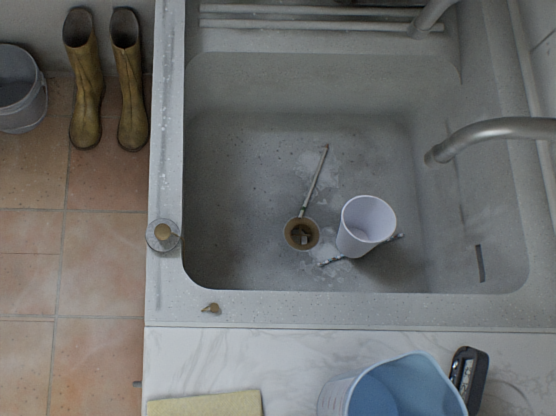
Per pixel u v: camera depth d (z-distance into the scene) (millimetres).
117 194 1632
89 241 1587
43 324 1511
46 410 1441
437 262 938
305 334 675
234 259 980
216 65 928
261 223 1002
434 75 932
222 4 902
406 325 680
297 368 662
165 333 674
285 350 669
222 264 977
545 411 650
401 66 923
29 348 1490
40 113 1664
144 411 646
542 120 494
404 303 688
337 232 998
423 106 997
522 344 674
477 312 686
